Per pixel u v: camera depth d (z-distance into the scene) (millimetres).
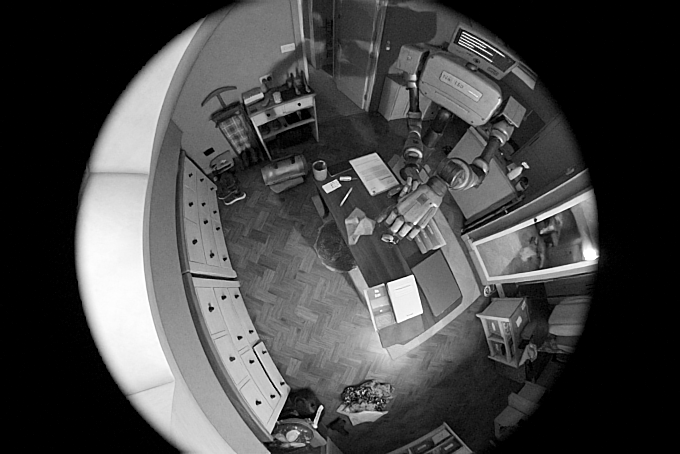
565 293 1105
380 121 2248
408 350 1473
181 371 479
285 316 1564
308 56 2762
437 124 929
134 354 202
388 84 1732
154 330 299
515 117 448
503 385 1220
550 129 764
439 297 815
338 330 1539
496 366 1284
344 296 1624
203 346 775
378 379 1399
